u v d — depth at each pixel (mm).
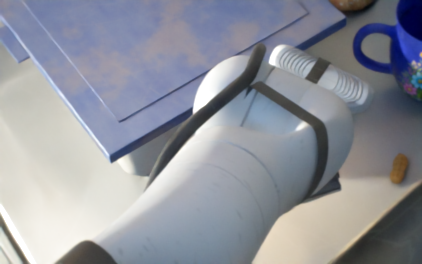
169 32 1048
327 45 1170
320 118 579
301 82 606
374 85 1127
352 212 1025
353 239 927
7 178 1089
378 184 1043
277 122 588
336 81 769
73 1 1088
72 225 1044
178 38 1041
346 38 1175
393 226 975
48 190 1074
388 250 979
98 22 1065
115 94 1000
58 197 1068
